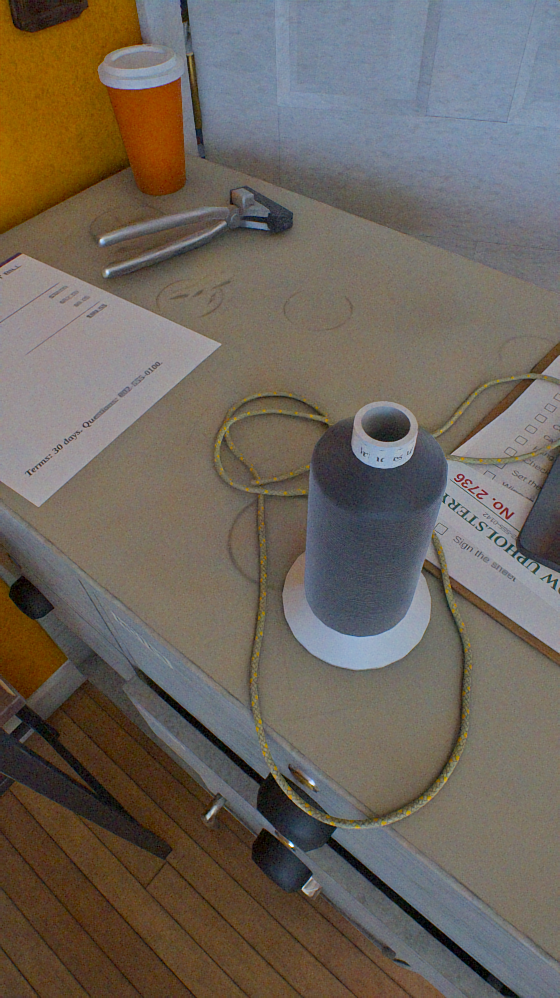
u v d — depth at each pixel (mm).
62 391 509
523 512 419
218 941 1063
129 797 1211
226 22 724
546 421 470
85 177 737
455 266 604
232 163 865
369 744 334
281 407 492
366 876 571
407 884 385
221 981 1028
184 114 791
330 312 564
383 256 617
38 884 1121
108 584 399
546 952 276
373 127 784
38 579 615
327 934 1066
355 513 260
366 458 257
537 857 299
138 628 391
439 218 860
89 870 1134
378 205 866
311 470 277
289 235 645
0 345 547
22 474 456
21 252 641
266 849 529
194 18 728
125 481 450
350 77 748
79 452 467
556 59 682
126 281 602
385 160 814
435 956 419
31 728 1277
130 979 1032
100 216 680
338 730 339
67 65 648
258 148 839
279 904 1095
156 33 693
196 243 628
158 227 588
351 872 452
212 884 1117
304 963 1041
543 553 389
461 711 344
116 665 670
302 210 676
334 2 686
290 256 621
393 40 703
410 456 259
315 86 768
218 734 493
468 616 379
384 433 275
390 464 256
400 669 360
